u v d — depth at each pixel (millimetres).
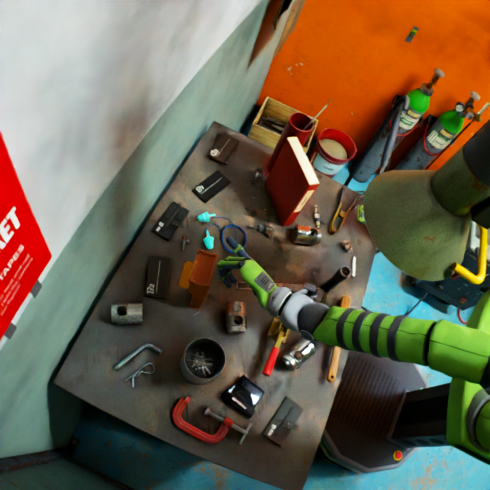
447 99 1998
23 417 822
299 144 1111
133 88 657
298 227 1206
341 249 1278
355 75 2128
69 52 421
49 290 707
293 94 2410
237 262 844
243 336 1076
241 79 1614
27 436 904
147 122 813
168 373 984
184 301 1079
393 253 763
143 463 1578
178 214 1181
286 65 2252
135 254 1102
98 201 759
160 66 721
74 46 423
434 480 1824
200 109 1204
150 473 1566
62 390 1098
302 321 774
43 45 366
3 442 735
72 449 1500
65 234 673
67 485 914
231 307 1050
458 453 1921
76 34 413
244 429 967
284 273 1190
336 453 1547
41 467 947
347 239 1301
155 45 647
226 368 1026
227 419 945
